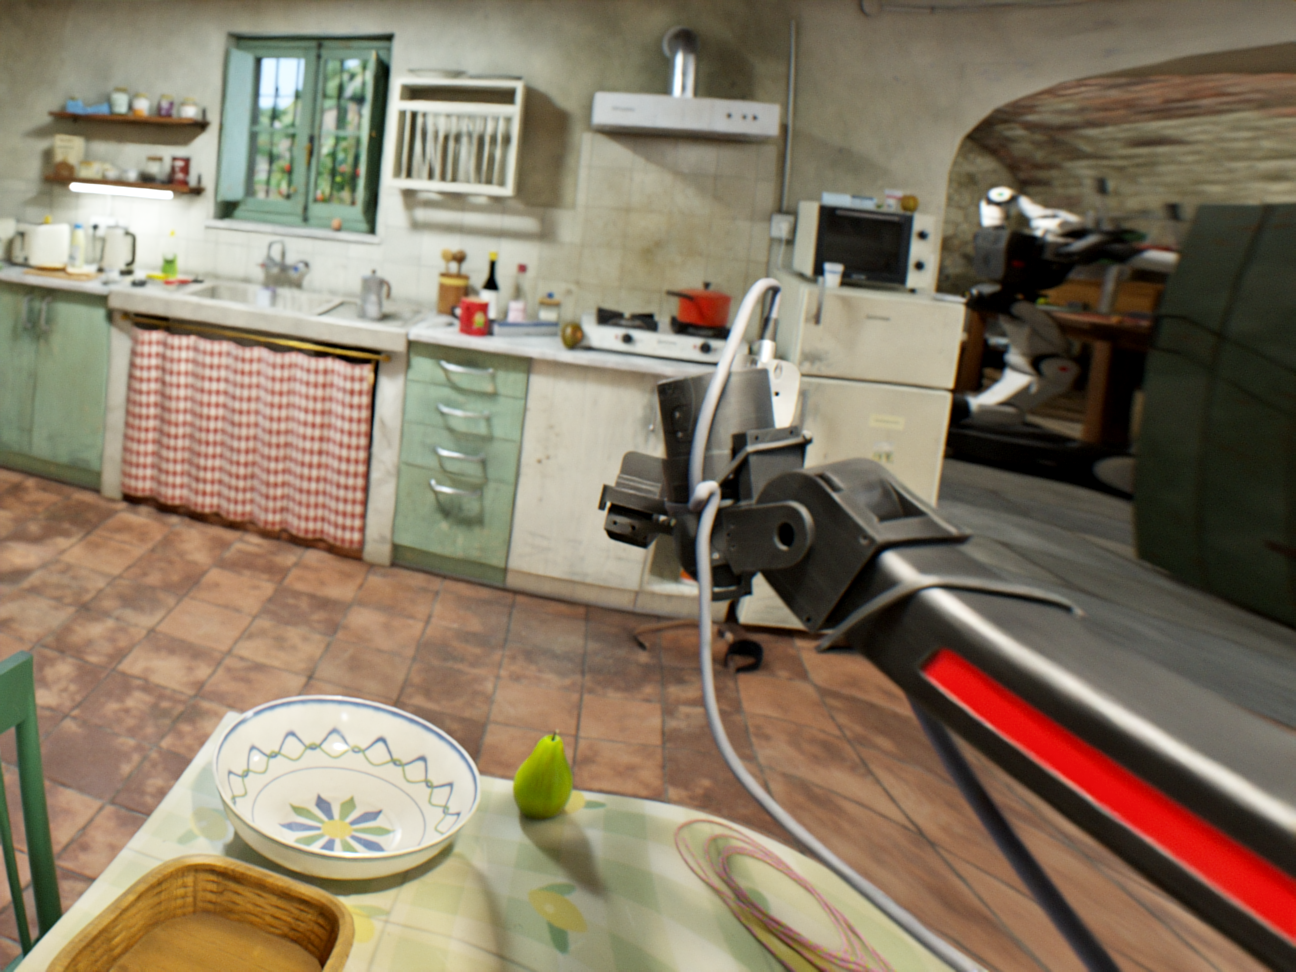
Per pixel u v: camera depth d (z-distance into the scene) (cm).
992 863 191.4
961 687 31.6
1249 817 28.5
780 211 315.4
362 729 97.9
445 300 352.4
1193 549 348.1
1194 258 346.3
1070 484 444.6
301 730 98.1
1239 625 329.5
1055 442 459.3
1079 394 515.9
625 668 256.6
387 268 376.3
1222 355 339.6
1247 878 28.9
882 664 33.4
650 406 286.4
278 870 81.2
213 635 272.1
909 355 246.6
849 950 75.9
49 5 440.1
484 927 71.6
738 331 44.7
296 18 388.8
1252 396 334.9
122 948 67.5
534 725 228.6
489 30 356.5
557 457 299.2
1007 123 586.0
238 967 66.7
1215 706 30.9
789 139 311.4
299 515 336.3
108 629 271.6
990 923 178.7
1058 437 462.9
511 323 317.9
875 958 76.2
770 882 79.3
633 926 72.5
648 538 56.9
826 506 36.4
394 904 75.3
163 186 396.8
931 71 286.9
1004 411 460.6
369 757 96.1
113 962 66.2
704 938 72.9
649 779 197.4
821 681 237.7
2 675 96.3
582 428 295.5
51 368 380.7
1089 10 272.9
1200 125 509.4
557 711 235.0
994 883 187.1
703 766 200.6
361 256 380.6
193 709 233.8
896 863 182.4
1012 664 30.5
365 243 380.6
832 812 189.5
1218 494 341.8
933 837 191.8
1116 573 347.0
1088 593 323.9
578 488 296.7
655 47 331.9
